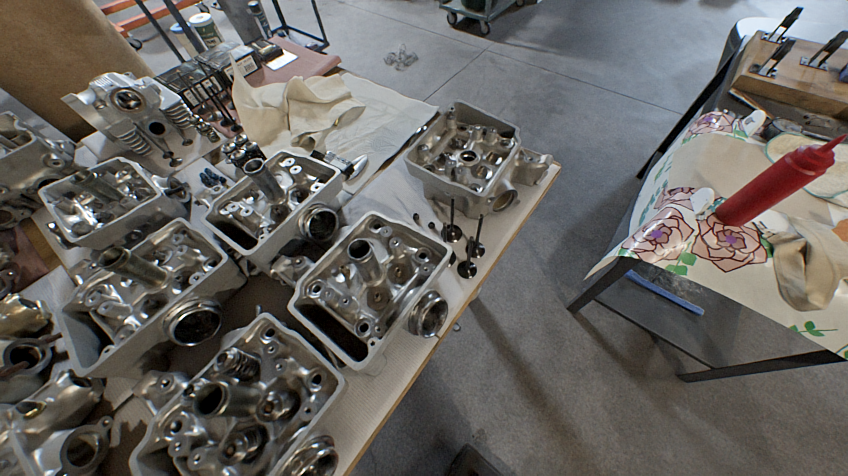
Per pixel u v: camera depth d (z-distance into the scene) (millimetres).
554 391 1029
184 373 348
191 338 375
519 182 532
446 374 1070
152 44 2482
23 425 318
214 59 735
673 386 1024
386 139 625
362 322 357
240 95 613
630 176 1530
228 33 2537
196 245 425
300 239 485
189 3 2600
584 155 1621
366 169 581
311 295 377
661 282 1037
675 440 944
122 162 524
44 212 553
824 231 560
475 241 452
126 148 630
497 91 1959
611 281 895
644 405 997
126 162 523
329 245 492
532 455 938
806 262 539
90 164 618
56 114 1438
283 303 442
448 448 955
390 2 2746
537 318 1164
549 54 2175
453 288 444
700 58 2076
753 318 1134
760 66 812
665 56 2105
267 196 453
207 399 276
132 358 347
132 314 377
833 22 2267
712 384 1023
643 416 981
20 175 508
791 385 1012
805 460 907
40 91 1344
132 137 595
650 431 959
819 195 625
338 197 546
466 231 497
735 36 1333
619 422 975
